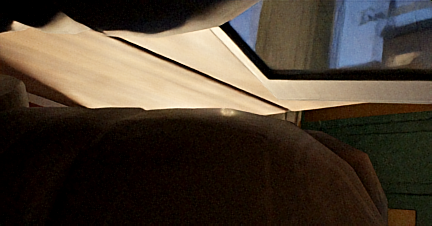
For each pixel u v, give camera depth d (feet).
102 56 0.820
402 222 5.974
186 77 0.854
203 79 0.849
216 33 0.477
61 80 1.009
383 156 6.450
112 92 1.035
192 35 0.671
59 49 0.822
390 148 6.405
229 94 0.910
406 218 5.948
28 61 0.918
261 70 0.560
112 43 0.752
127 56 0.799
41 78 1.020
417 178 6.023
